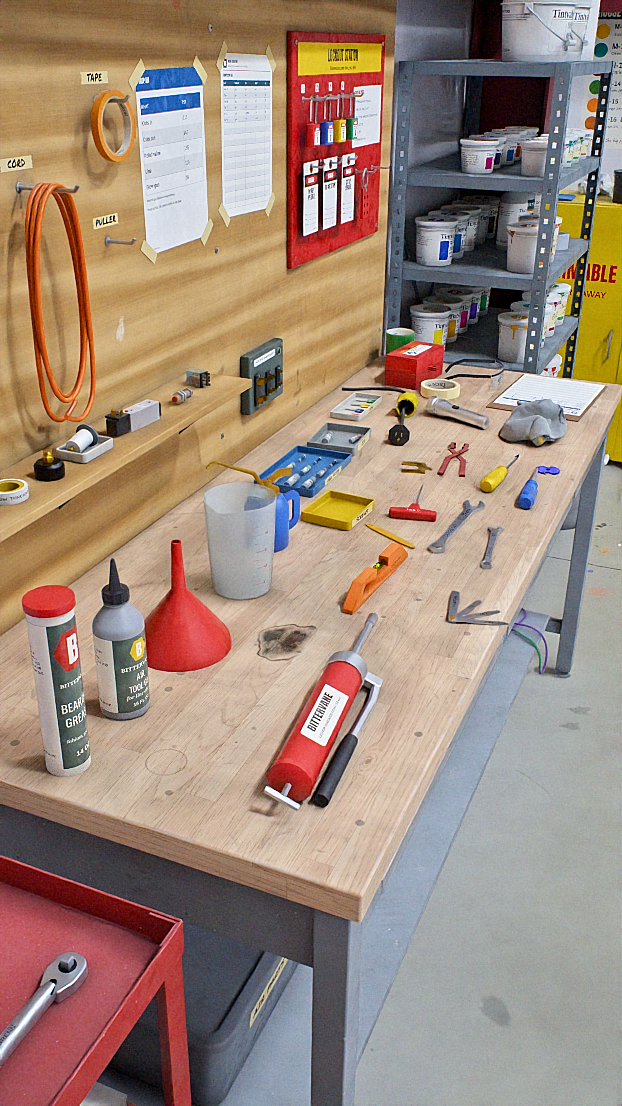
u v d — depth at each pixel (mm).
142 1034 1553
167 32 1619
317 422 2390
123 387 1696
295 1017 1743
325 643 1506
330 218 2280
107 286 1598
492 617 1578
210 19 1730
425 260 2966
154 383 1785
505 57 2685
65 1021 978
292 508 1828
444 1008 1997
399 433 2244
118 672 1293
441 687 1405
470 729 2483
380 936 1903
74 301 1527
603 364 4405
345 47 2241
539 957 2111
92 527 1689
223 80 1807
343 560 1749
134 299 1676
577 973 2075
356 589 1589
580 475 2168
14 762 1251
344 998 1164
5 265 1370
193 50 1699
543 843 2414
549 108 3361
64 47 1397
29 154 1373
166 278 1756
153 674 1428
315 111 2102
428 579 1689
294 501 1820
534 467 2144
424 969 2081
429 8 2918
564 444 2270
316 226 2231
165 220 1717
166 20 1610
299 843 1128
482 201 3311
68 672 1166
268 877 1104
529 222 2916
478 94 3364
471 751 2405
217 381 1832
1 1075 926
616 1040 1936
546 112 3330
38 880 1110
